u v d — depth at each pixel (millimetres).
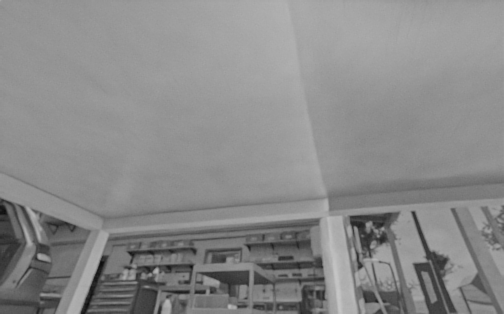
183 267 6234
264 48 348
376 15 308
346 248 2227
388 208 689
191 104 439
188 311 2000
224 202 781
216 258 9515
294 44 342
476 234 2151
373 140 511
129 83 403
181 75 388
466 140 504
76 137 524
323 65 368
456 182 644
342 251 2223
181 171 630
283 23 318
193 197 755
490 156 547
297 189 698
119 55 362
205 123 480
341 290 2067
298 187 688
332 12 306
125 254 6918
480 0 294
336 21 315
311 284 4847
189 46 348
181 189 713
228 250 6209
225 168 614
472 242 2129
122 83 404
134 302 3234
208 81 397
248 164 597
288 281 5387
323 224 2476
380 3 297
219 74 386
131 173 644
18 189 679
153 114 462
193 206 812
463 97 412
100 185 703
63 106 450
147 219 867
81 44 349
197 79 394
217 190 713
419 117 453
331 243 2285
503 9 303
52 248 7695
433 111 440
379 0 294
